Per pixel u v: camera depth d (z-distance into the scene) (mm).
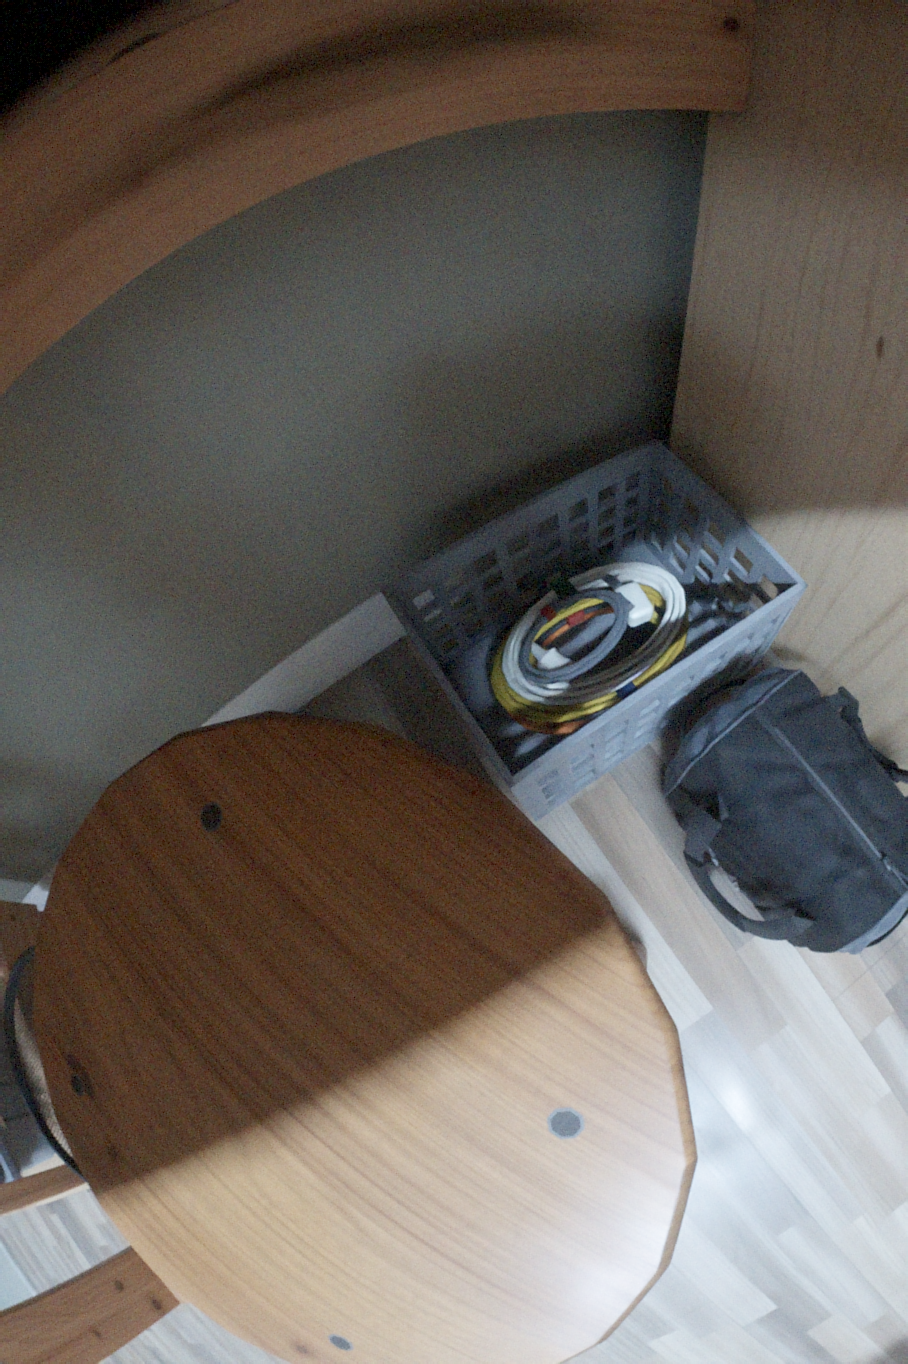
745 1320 441
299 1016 155
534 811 575
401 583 494
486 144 206
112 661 402
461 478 534
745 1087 546
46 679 346
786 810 452
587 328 432
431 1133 145
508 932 163
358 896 166
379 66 83
